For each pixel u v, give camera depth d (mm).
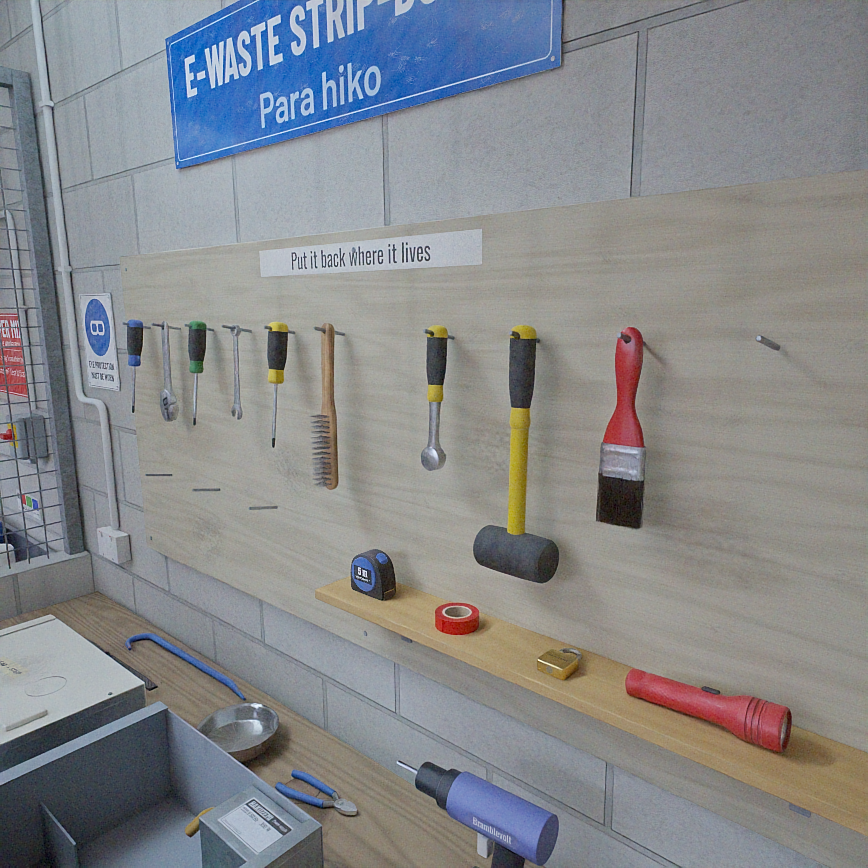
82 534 2044
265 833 869
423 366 1003
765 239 676
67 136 1712
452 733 1113
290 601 1324
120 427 1764
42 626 1407
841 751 686
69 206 1766
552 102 831
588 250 802
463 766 1107
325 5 1051
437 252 953
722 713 706
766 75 676
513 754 1031
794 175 673
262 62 1169
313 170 1133
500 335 903
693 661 792
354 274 1070
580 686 803
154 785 1125
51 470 1952
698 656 787
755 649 743
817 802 621
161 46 1375
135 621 1798
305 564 1273
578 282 817
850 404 649
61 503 1981
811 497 683
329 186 1113
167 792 1145
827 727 706
